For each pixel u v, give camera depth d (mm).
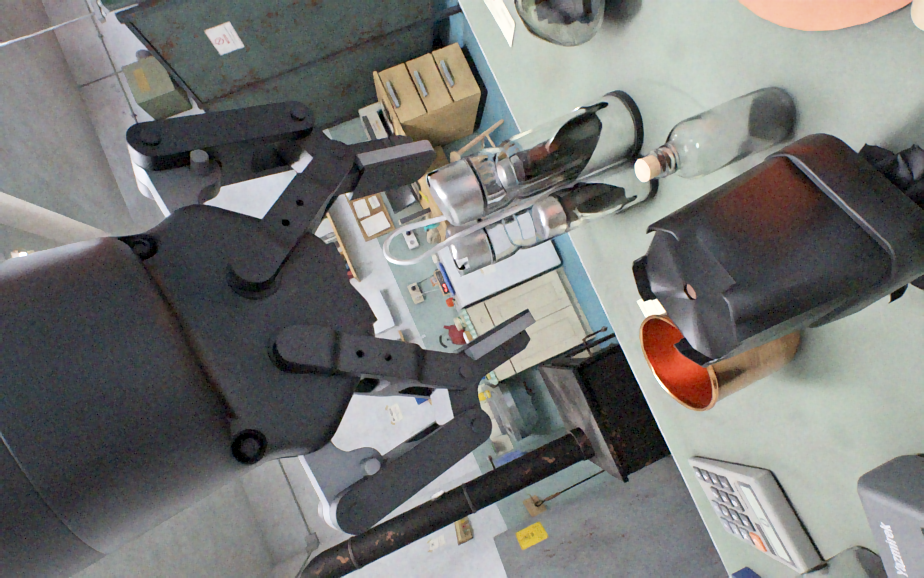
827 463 379
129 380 88
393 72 3193
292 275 137
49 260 95
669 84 368
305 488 3530
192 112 3731
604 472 2512
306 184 142
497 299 3261
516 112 675
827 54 250
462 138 3850
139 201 3643
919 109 222
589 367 1632
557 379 1850
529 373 3712
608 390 1628
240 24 2488
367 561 1706
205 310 122
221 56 2638
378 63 3291
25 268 92
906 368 282
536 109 609
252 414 119
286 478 3509
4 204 2192
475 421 147
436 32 3823
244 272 122
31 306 85
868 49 231
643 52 380
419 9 2954
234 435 116
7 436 77
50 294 88
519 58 594
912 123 227
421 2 2903
